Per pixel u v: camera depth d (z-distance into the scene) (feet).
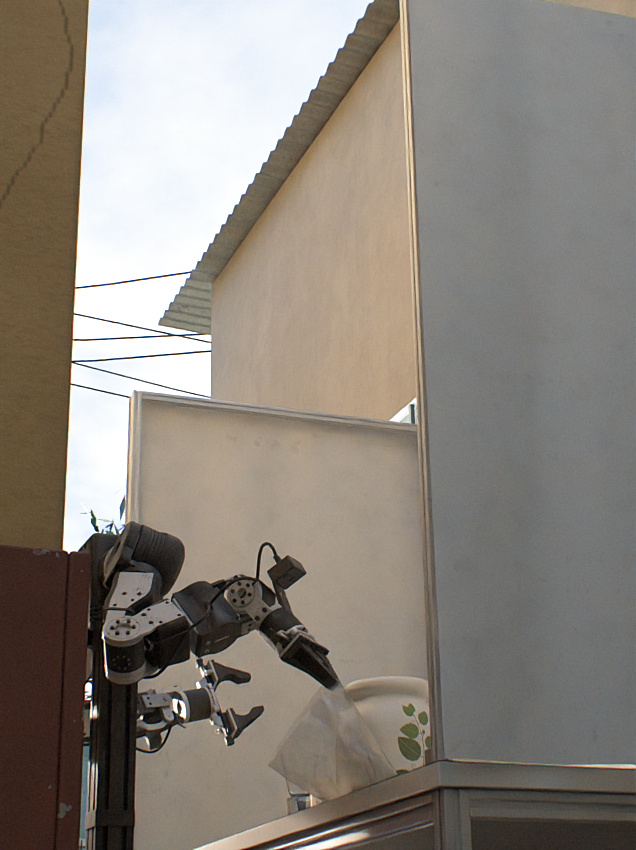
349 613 11.399
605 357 6.387
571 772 5.740
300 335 15.848
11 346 4.574
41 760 4.117
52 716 4.169
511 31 6.879
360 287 14.361
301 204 16.328
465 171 6.486
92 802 7.621
